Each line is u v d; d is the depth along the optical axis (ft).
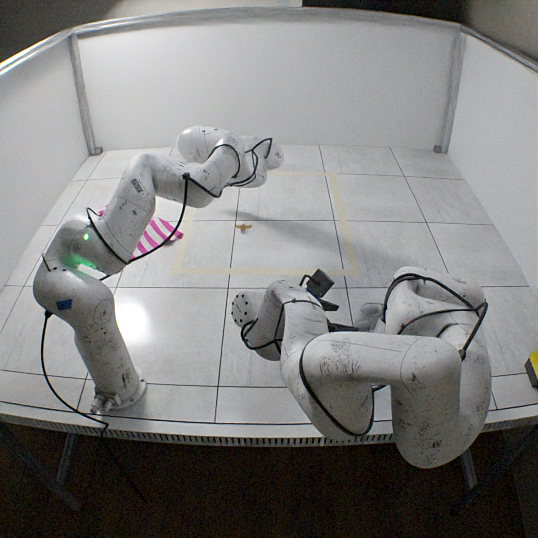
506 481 4.997
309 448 5.693
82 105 5.445
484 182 4.704
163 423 2.833
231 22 4.826
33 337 3.377
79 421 2.810
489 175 4.556
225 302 3.688
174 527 4.805
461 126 5.231
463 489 5.015
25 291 3.805
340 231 4.412
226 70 5.260
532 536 4.128
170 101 5.540
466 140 5.120
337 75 5.270
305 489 5.227
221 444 2.856
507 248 4.197
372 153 5.763
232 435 2.771
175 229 2.635
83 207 4.874
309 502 5.082
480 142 4.713
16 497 4.881
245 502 5.101
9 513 4.671
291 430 2.795
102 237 2.402
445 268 3.969
